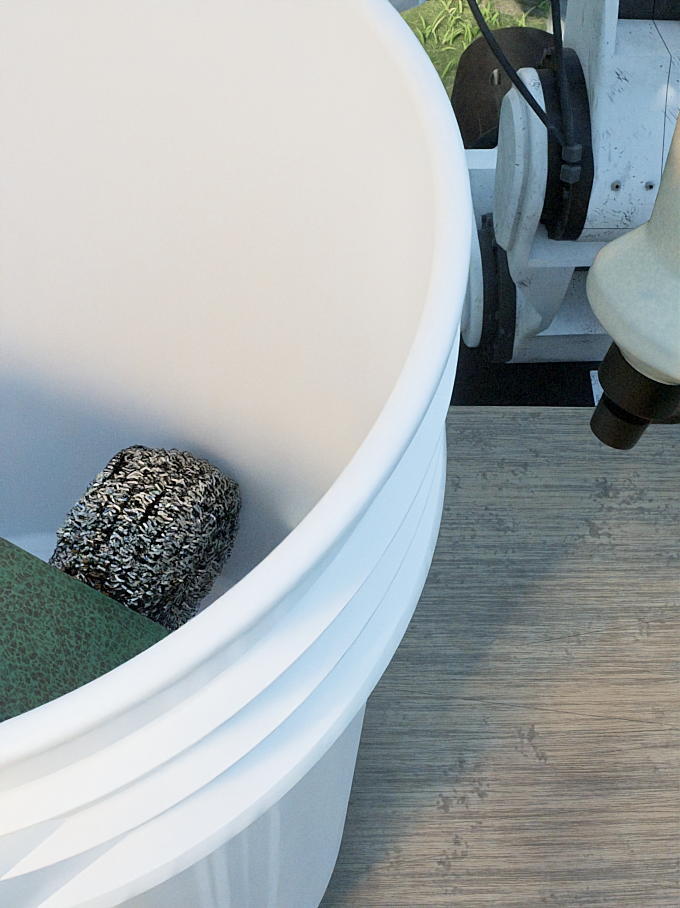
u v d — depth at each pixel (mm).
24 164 514
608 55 943
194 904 418
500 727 657
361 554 318
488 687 668
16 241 547
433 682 669
